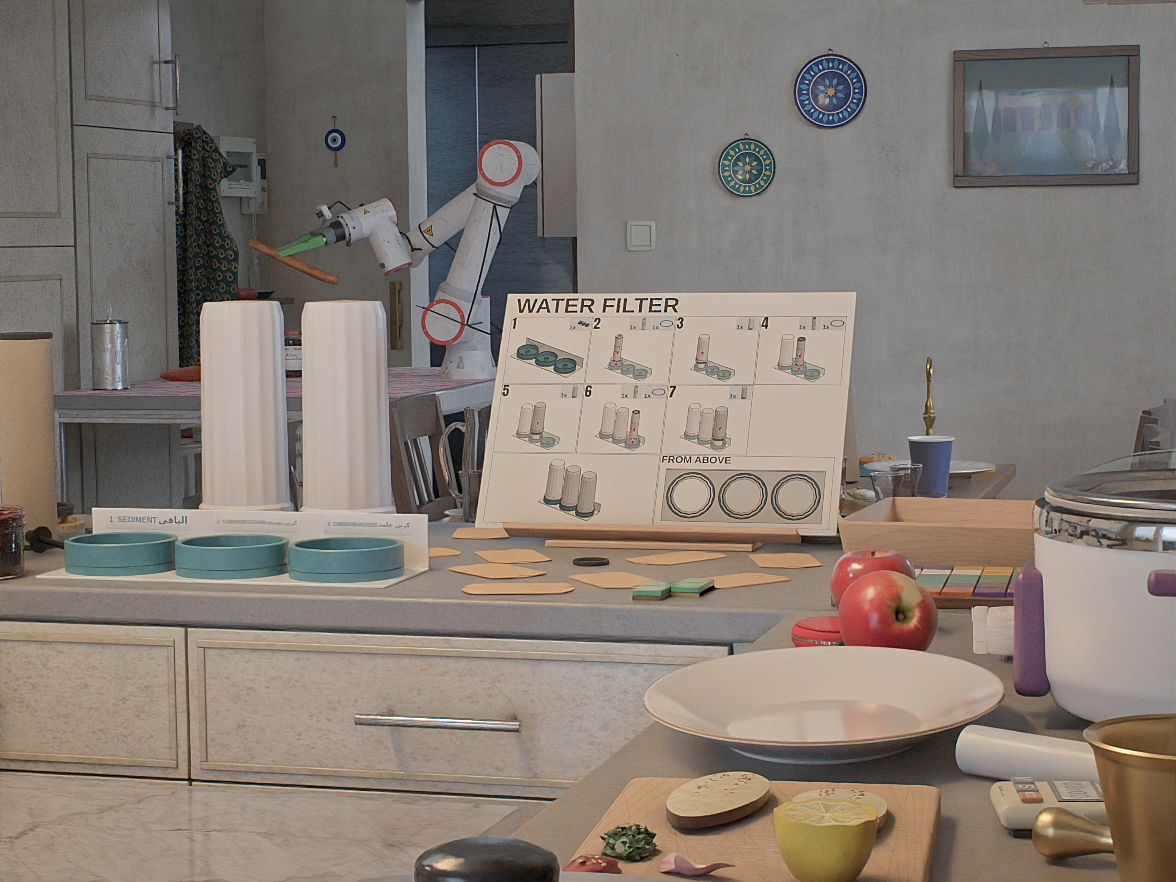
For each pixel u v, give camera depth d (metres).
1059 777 1.532
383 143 8.662
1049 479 6.544
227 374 2.875
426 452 8.862
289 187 8.772
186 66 8.128
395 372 6.699
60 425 5.902
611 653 2.364
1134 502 1.647
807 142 6.645
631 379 2.859
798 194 6.663
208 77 8.297
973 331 6.566
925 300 6.594
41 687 2.534
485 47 10.944
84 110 6.379
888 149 6.587
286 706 2.461
